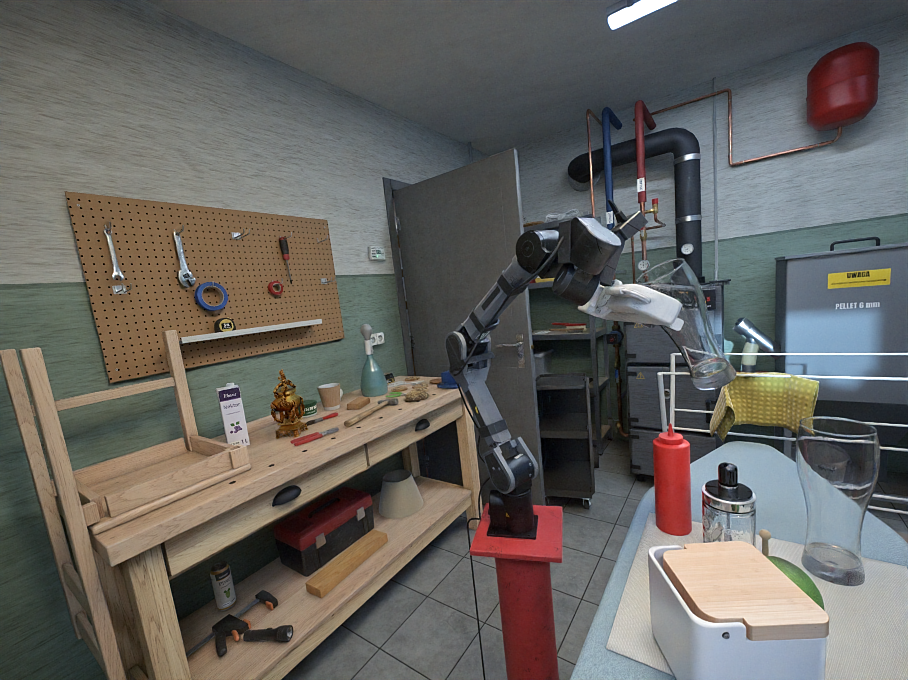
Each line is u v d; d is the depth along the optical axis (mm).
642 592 558
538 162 3220
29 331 1186
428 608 1702
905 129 2085
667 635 440
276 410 1488
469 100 2429
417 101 2371
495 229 2068
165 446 1328
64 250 1249
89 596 915
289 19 1595
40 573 1202
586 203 3064
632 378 2383
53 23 1232
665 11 1799
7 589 1147
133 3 1397
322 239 2009
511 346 2066
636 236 2905
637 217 600
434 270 2361
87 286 1276
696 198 2414
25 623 1176
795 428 978
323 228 2014
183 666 1026
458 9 1643
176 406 1498
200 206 1549
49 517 1099
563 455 2771
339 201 2126
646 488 2464
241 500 1106
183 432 1391
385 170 2410
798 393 952
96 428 1310
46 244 1217
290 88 1893
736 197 2535
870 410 1861
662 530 682
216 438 1583
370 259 2293
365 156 2279
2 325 1142
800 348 1937
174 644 1010
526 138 3153
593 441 3009
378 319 2355
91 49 1305
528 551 746
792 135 2336
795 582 444
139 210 1389
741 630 366
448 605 1707
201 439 1329
